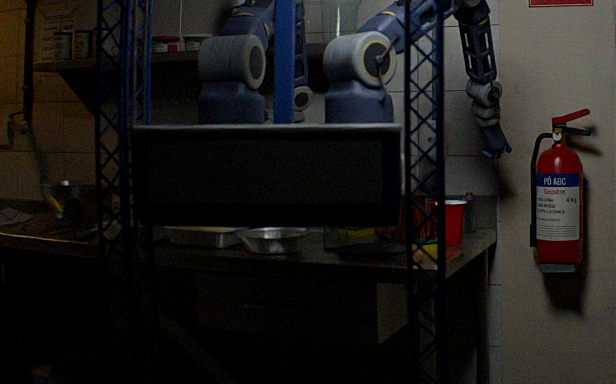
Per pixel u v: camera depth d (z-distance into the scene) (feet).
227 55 4.737
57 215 7.690
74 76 8.064
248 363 8.167
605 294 7.469
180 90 8.308
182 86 8.303
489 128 6.656
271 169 3.728
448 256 5.898
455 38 7.711
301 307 5.601
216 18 8.219
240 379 8.190
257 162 3.718
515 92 7.628
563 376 7.544
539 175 7.152
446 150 7.673
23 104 8.710
